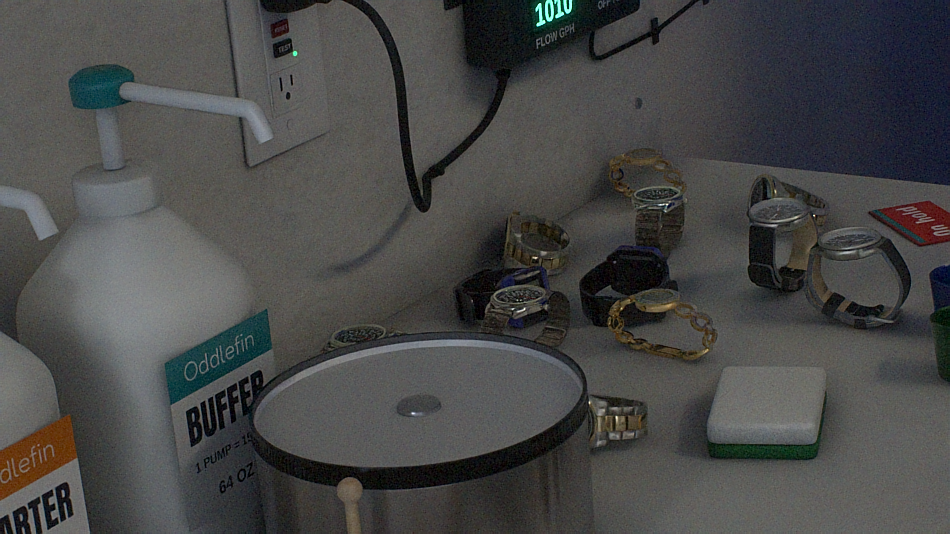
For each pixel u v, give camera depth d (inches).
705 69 74.80
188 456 44.48
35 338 44.68
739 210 65.93
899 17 88.33
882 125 88.26
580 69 66.63
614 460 49.58
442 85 60.51
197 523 44.99
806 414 48.88
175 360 43.77
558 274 61.90
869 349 54.53
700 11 73.97
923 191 66.10
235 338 45.28
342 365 46.35
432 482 40.47
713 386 53.16
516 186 64.39
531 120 64.63
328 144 56.48
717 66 75.52
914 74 90.40
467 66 61.43
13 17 46.64
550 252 61.22
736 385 50.81
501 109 63.19
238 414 45.68
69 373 44.38
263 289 54.98
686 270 61.26
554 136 65.84
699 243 63.37
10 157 47.08
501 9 59.94
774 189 62.94
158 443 44.29
